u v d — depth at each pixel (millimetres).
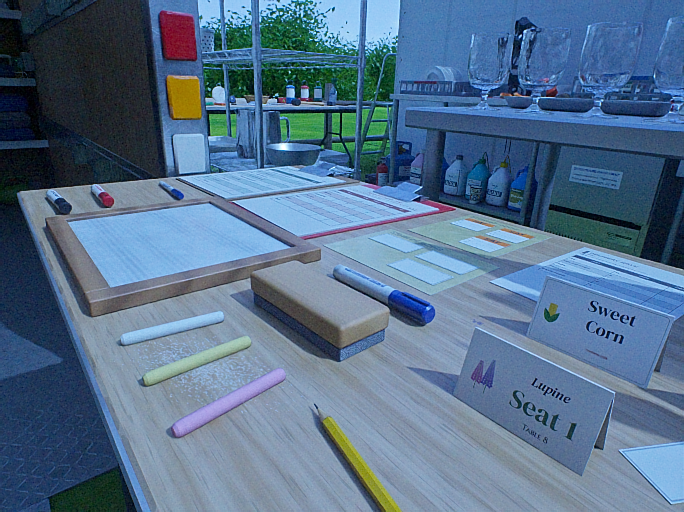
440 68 3230
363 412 279
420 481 231
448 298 436
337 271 462
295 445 251
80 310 389
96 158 1810
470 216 722
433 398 293
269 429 262
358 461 233
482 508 217
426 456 247
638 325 315
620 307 324
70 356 1552
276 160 1649
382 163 3900
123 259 474
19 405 1312
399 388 302
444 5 3730
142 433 256
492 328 383
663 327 305
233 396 276
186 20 898
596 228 2419
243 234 566
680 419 282
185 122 969
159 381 297
